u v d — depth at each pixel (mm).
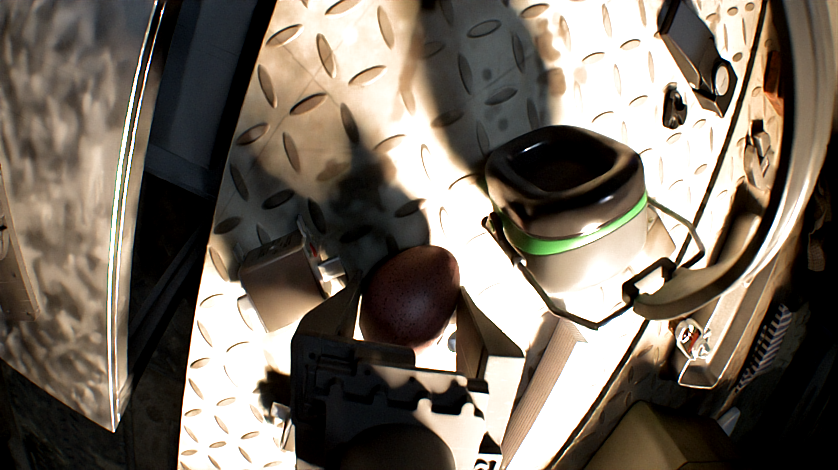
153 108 288
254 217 251
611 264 171
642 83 260
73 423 1280
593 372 353
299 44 221
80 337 293
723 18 249
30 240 253
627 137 273
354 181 254
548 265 181
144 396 1278
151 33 232
